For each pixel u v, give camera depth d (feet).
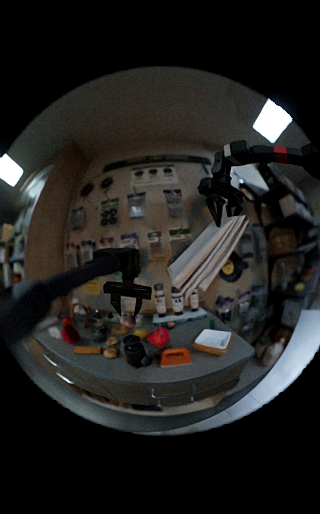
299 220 1.367
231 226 0.674
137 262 0.929
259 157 0.342
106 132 2.003
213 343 0.790
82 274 0.352
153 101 0.993
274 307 2.051
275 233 2.445
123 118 1.577
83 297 1.989
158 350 0.907
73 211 2.030
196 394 0.378
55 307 1.476
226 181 0.678
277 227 2.358
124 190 2.389
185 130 2.450
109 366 0.553
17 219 2.412
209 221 2.304
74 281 0.303
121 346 0.954
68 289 0.266
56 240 1.937
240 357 0.470
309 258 1.836
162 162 2.555
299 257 2.286
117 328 1.345
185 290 0.682
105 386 0.375
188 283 0.683
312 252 1.587
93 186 2.368
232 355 0.549
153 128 2.336
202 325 1.334
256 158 0.371
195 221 2.294
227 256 0.605
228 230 0.677
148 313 1.949
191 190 2.419
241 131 1.684
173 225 2.268
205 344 0.753
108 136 2.241
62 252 2.167
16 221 2.389
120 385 0.409
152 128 2.332
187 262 0.761
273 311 2.028
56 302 1.570
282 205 1.476
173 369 0.578
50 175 1.244
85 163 2.720
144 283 2.088
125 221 2.265
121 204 2.327
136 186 2.402
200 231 2.263
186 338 1.092
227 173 0.658
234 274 1.828
